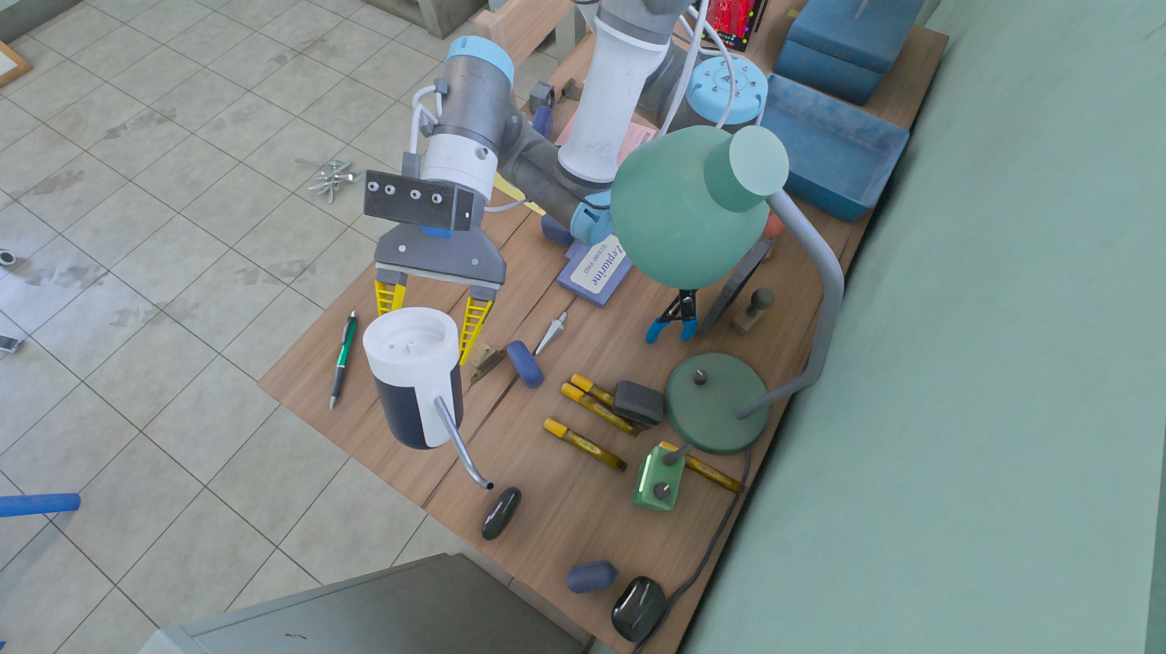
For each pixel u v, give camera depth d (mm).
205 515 1194
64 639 1077
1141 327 183
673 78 499
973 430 244
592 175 406
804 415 515
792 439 509
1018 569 178
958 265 362
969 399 261
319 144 1735
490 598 964
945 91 710
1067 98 339
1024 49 480
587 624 460
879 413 353
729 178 257
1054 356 219
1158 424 158
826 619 275
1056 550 168
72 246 1537
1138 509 149
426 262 381
